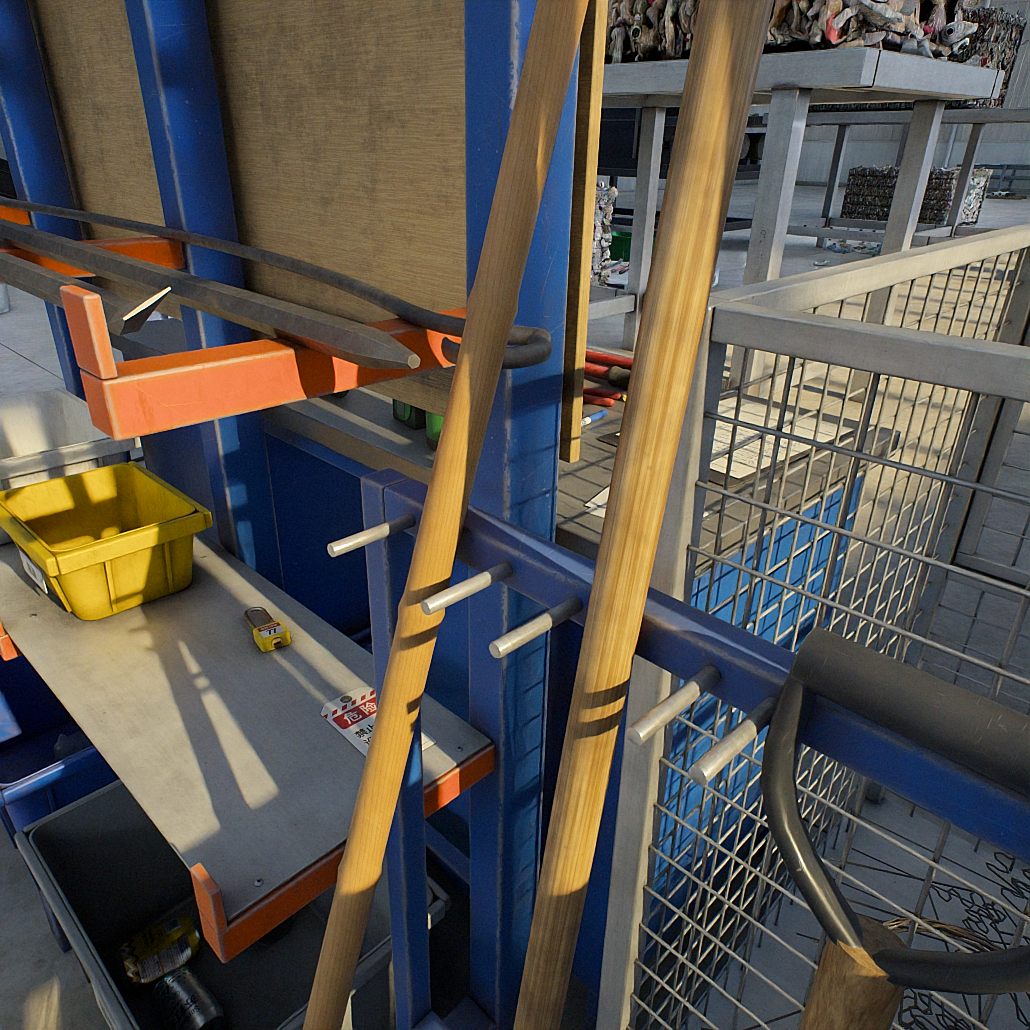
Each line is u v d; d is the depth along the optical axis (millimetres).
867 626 2245
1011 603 2378
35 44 1419
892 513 2936
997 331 1005
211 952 1319
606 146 10558
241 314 601
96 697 974
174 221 1093
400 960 841
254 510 1300
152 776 858
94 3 1264
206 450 1257
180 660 1043
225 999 1250
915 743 351
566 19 451
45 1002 1252
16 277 711
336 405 1248
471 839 1026
